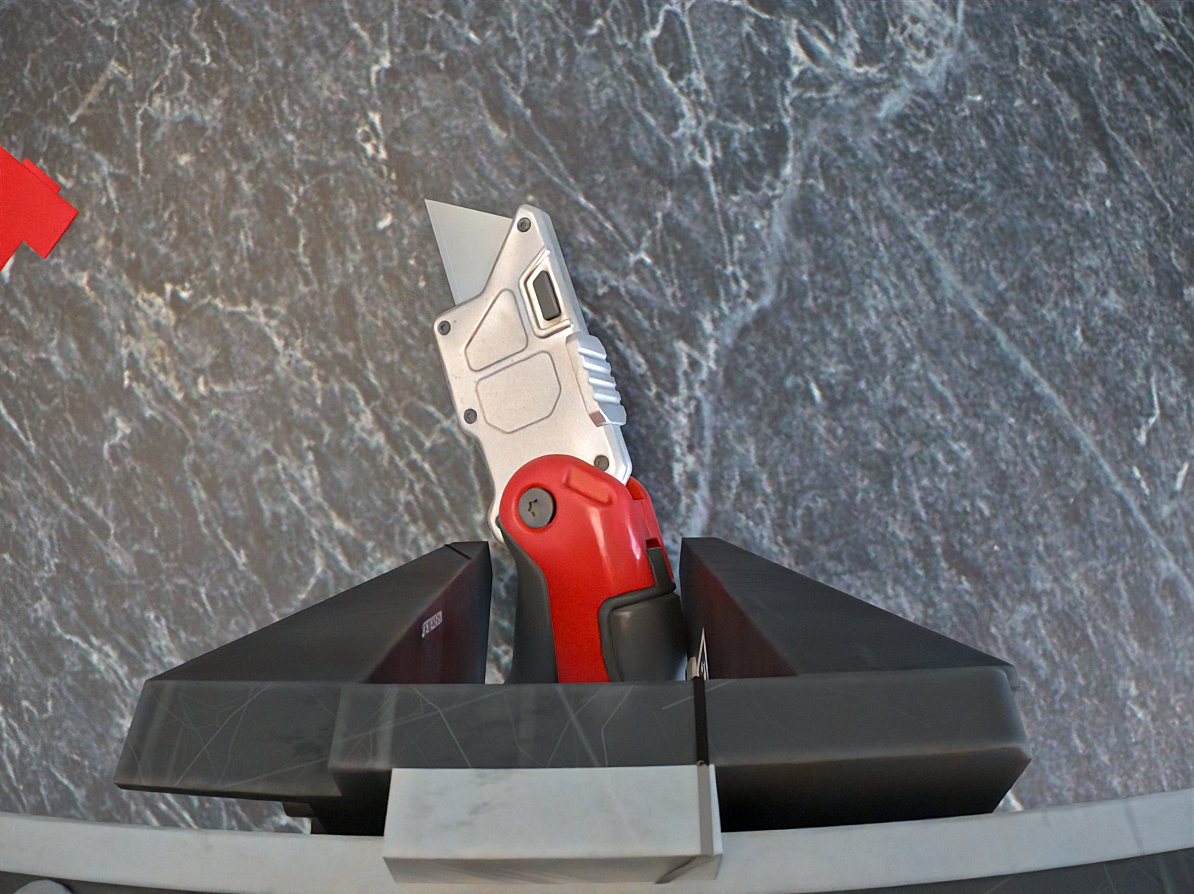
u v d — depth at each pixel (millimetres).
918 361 180
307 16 185
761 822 69
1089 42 183
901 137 182
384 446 180
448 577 126
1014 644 177
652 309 181
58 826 63
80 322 182
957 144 182
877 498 179
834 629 89
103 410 181
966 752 63
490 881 60
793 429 180
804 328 181
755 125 183
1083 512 178
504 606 179
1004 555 178
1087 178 182
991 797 68
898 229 181
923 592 178
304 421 181
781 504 179
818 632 88
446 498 180
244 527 180
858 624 91
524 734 64
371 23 185
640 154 183
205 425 181
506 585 179
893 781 65
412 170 183
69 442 181
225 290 182
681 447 180
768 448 180
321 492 180
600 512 153
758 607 101
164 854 62
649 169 182
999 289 181
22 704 178
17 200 183
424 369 181
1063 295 180
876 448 179
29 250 183
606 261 182
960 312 180
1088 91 183
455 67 184
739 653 102
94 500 180
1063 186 182
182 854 62
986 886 59
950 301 181
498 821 59
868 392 180
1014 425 179
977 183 182
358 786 64
